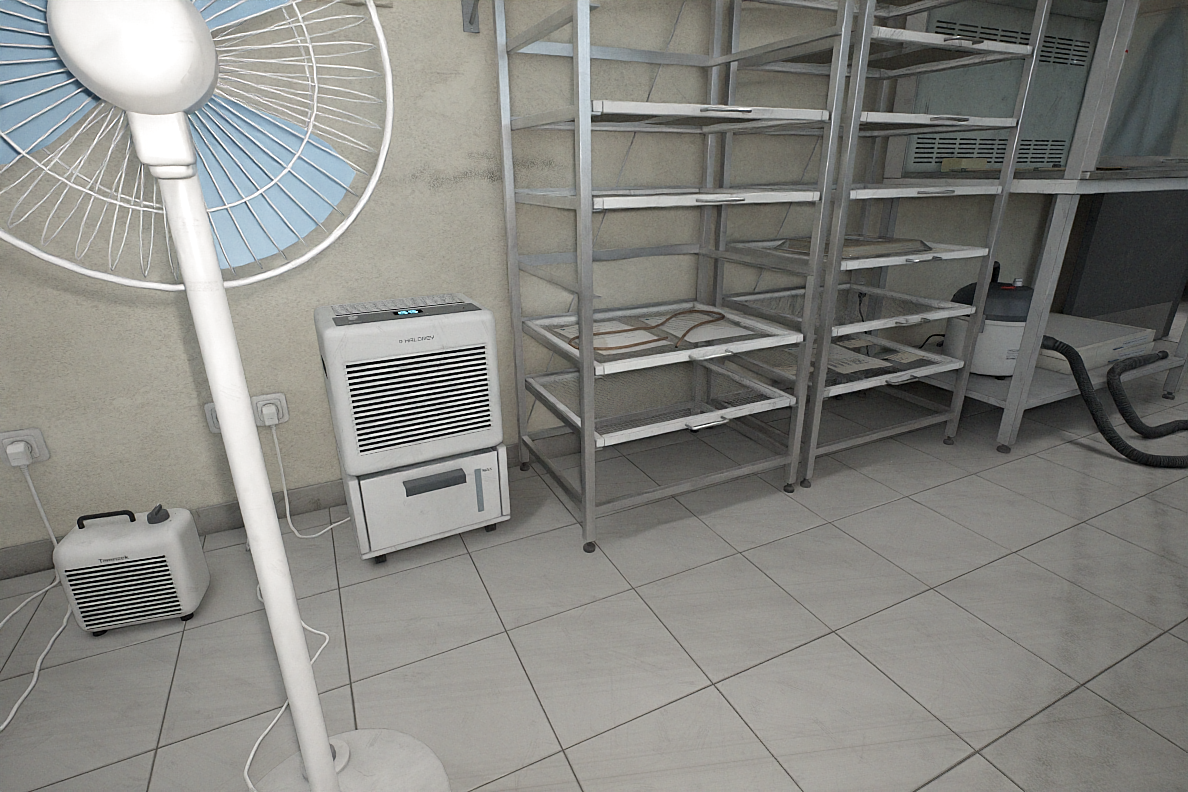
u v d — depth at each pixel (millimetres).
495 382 1411
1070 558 1448
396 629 1243
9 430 1330
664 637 1214
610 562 1449
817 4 1830
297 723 761
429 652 1182
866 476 1842
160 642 1214
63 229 1264
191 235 551
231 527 1594
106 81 428
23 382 1314
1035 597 1317
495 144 1593
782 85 1923
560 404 1611
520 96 1583
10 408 1318
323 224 1474
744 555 1471
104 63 420
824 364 1647
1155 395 2470
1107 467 1883
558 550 1497
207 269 566
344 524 1617
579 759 964
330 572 1422
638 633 1225
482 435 1435
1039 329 1828
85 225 1277
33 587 1380
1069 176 1679
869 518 1621
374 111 1446
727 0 1752
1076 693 1076
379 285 1576
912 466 1902
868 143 2156
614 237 1831
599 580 1385
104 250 1304
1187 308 3972
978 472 1864
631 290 1915
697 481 1579
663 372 2074
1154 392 2503
